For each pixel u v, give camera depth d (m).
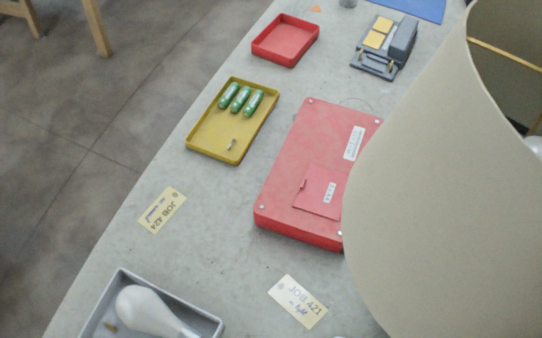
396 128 0.277
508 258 0.194
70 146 1.785
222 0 2.351
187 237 0.571
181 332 0.467
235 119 0.680
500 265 0.199
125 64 2.067
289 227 0.544
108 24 2.270
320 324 0.506
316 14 0.834
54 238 1.536
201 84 1.972
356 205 0.319
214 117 0.682
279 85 0.722
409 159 0.250
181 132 0.669
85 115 1.883
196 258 0.555
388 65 0.741
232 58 0.761
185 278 0.539
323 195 0.559
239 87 0.718
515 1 0.256
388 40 0.767
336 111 0.640
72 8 2.403
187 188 0.613
